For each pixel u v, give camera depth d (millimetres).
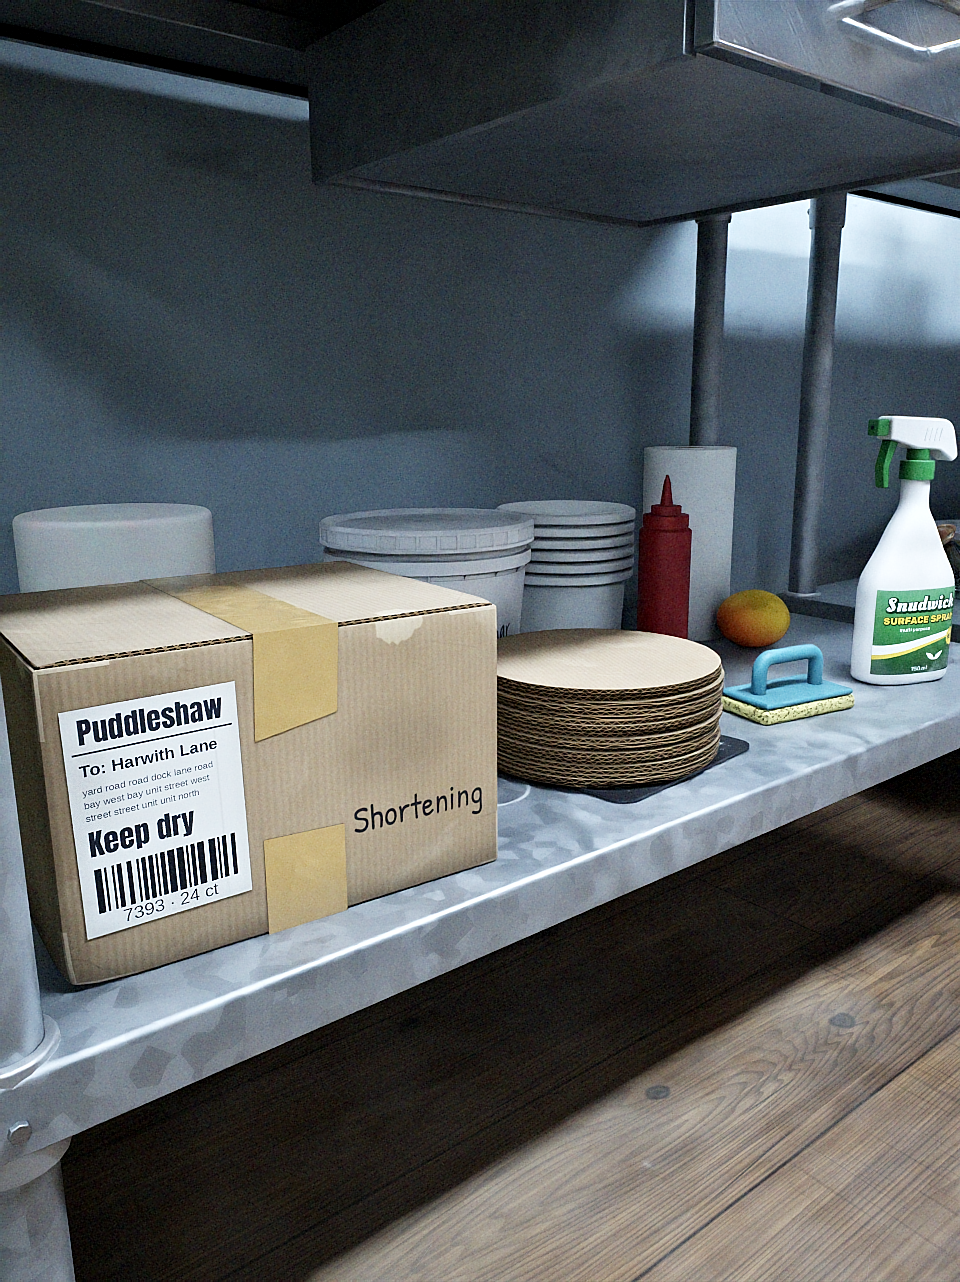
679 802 729
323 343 1112
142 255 974
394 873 592
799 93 670
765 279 1569
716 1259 700
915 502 999
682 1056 917
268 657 519
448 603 590
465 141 788
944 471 2026
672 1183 768
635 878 678
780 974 1048
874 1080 884
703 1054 920
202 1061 490
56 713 464
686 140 789
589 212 1086
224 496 1071
